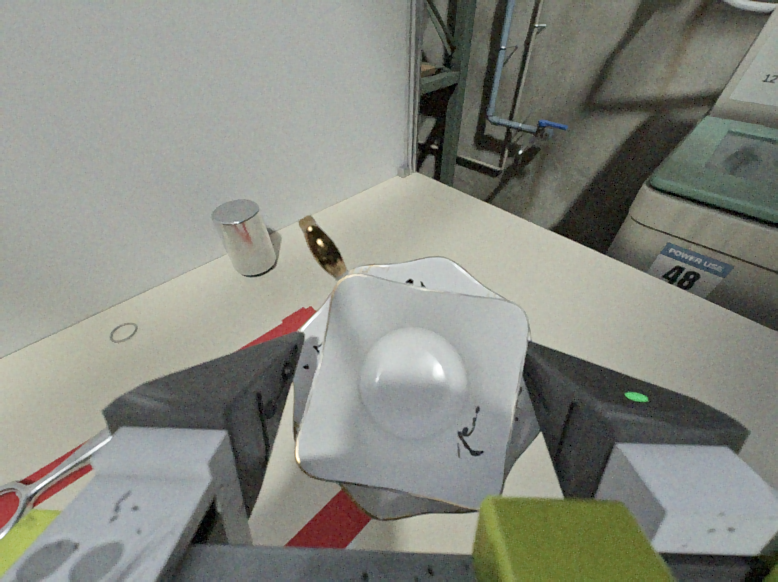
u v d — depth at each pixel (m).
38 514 0.067
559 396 0.090
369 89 0.542
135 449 0.064
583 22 0.813
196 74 0.377
